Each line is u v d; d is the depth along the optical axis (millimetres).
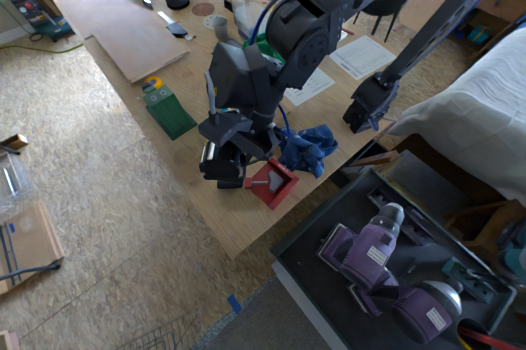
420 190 1462
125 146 1652
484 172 1027
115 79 783
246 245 522
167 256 1298
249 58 226
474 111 947
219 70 228
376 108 519
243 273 1252
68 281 1245
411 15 2164
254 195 579
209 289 1218
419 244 548
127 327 1144
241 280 1236
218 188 566
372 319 493
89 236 1357
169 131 657
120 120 1766
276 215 554
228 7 958
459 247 558
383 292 412
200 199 576
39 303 1199
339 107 710
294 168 599
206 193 583
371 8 1593
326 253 486
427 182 1488
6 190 1503
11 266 1251
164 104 555
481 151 993
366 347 471
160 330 1136
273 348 1097
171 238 1344
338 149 639
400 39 2180
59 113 1808
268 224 544
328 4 200
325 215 601
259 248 1311
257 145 316
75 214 1421
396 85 473
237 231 537
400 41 2166
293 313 1162
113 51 796
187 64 814
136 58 777
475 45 1916
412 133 1233
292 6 211
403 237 572
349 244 421
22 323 1158
